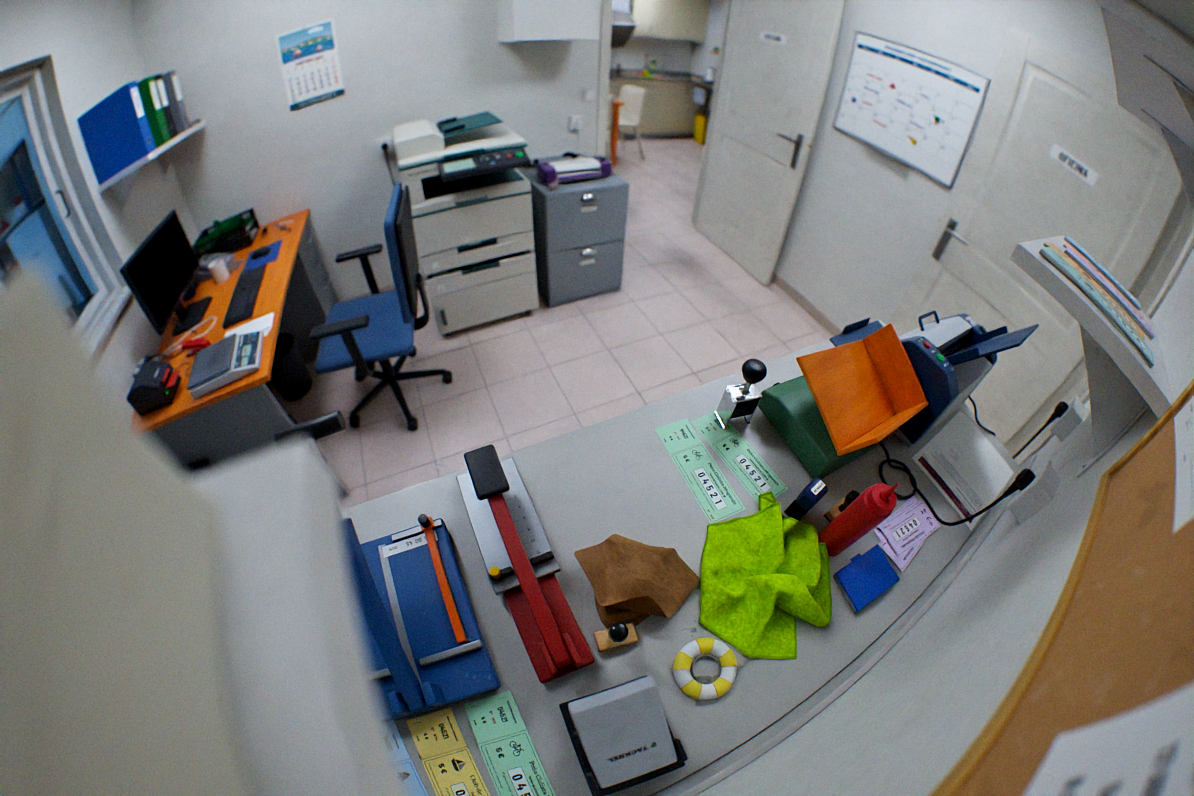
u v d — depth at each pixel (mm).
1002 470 711
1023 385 1262
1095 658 90
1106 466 264
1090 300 260
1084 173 689
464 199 1699
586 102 2137
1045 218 936
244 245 1574
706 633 536
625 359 2181
